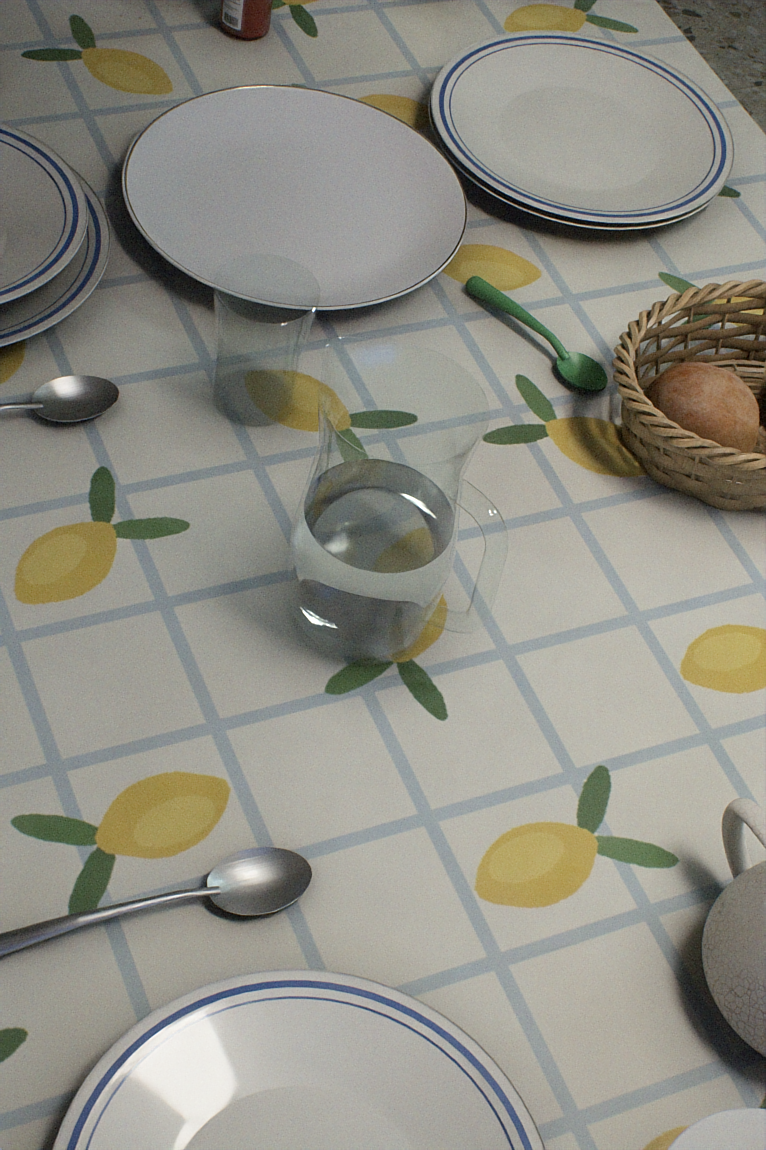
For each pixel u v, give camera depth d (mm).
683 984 1025
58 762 1058
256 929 1008
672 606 1207
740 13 3103
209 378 1280
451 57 1577
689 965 1034
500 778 1097
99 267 1305
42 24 1520
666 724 1142
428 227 1401
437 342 1339
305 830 1054
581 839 1078
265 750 1085
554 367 1340
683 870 1074
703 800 1109
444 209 1408
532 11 1642
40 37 1508
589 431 1302
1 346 1270
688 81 1555
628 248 1443
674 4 3090
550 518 1242
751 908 977
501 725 1123
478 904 1039
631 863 1072
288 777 1075
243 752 1082
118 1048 928
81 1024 957
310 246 1375
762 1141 895
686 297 1306
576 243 1438
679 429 1215
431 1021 963
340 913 1022
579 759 1115
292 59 1540
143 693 1099
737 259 1455
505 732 1120
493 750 1110
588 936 1036
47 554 1157
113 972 979
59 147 1420
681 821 1096
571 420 1307
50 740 1067
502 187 1422
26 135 1352
